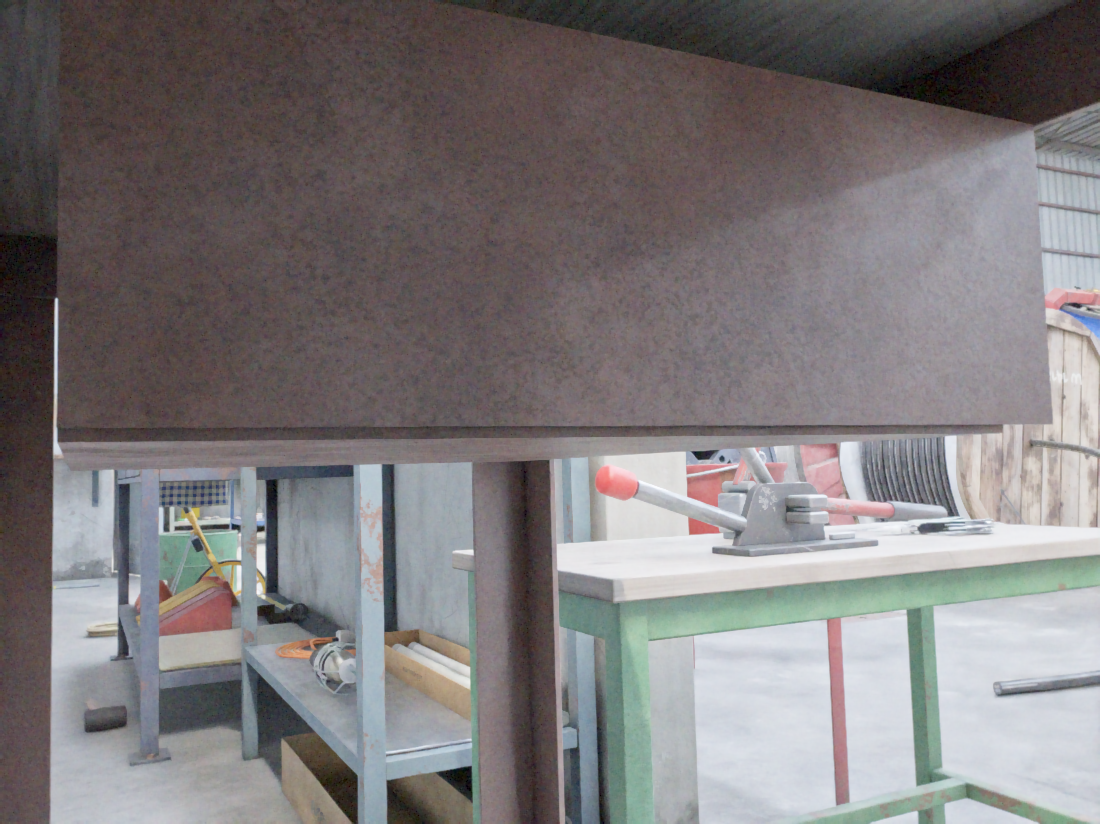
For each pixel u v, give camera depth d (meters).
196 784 2.027
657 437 0.281
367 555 1.302
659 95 0.278
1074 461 4.777
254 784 2.016
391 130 0.241
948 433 0.327
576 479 1.456
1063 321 4.788
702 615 0.887
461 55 0.251
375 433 0.237
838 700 1.639
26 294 0.616
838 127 0.309
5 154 0.468
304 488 3.353
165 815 1.843
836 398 0.300
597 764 1.434
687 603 0.880
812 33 0.361
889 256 0.315
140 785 2.031
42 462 0.617
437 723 1.473
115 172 0.211
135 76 0.214
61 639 4.009
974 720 2.356
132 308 0.210
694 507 1.007
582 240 0.263
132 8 0.215
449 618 2.038
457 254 0.246
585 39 0.268
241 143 0.224
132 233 0.211
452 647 1.893
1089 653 3.125
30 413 0.616
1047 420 0.344
